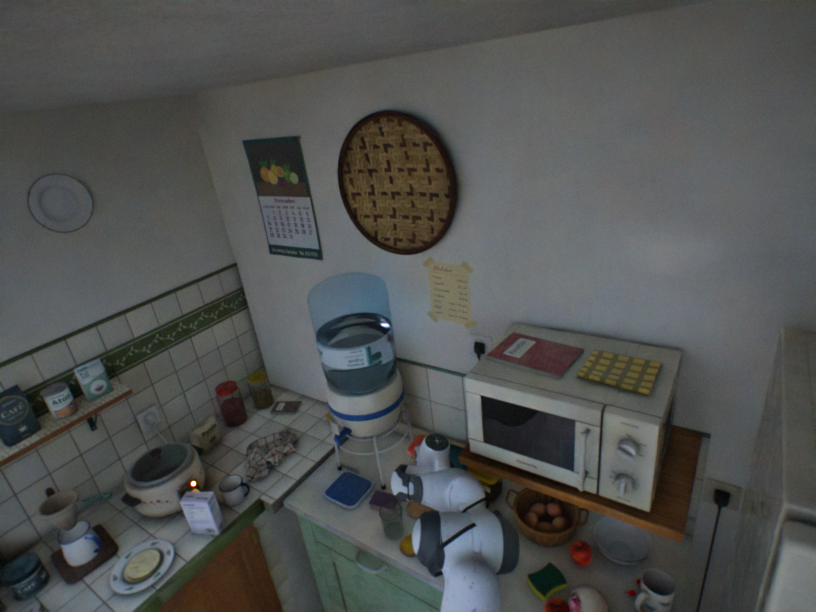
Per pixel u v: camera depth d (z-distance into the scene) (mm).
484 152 1352
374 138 1511
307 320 2118
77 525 1639
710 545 1423
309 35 630
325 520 1680
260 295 2242
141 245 1887
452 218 1447
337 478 1839
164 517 1760
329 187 1731
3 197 1517
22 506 1670
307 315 2104
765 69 956
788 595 650
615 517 1139
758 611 725
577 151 1213
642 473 1066
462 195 1444
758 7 926
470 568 892
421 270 1647
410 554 1508
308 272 1984
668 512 1109
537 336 1387
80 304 1739
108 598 1488
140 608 1443
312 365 2234
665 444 1193
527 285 1443
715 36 978
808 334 1032
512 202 1364
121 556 1601
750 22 941
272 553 1914
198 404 2182
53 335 1683
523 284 1449
